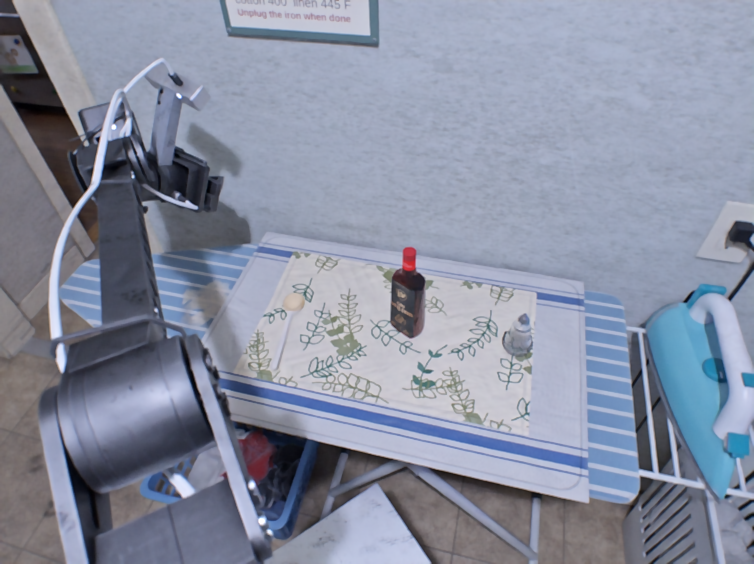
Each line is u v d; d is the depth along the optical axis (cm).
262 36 74.6
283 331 84.3
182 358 26.7
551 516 148.2
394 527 72.5
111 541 23.6
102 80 87.7
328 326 86.2
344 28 69.8
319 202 95.6
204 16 74.6
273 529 123.1
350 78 76.0
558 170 78.2
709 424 68.1
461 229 91.6
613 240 84.9
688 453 70.8
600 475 67.6
